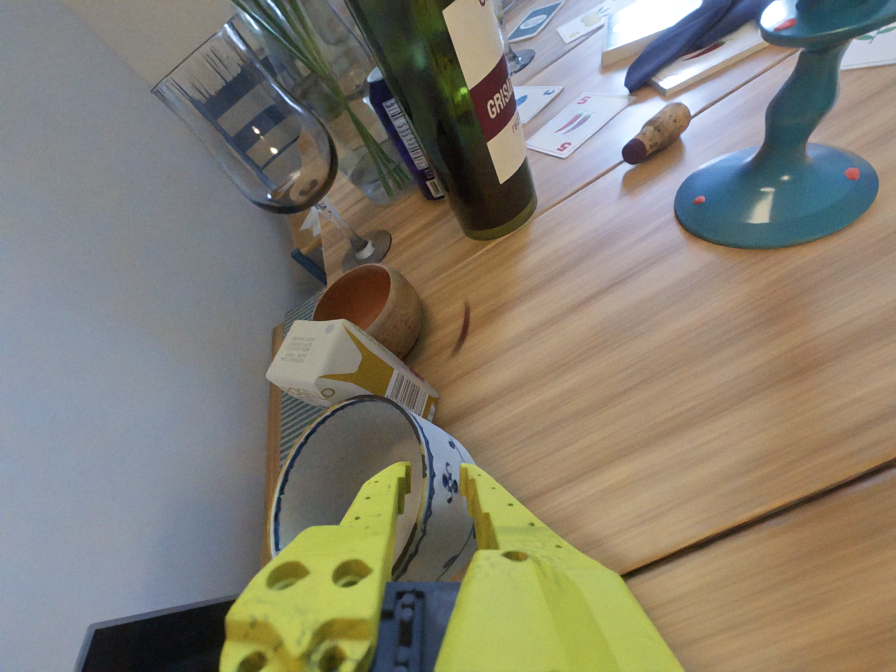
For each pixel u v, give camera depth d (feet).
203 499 1.800
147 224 2.495
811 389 0.459
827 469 0.413
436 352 0.798
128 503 1.504
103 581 1.305
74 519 1.325
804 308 0.511
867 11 0.368
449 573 0.422
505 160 0.724
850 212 0.532
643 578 0.439
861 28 0.369
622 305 0.647
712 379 0.517
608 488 0.505
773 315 0.524
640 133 0.775
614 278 0.685
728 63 0.850
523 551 0.187
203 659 1.137
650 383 0.553
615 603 0.176
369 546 0.184
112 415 1.632
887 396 0.423
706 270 0.608
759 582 0.392
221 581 1.667
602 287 0.687
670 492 0.470
